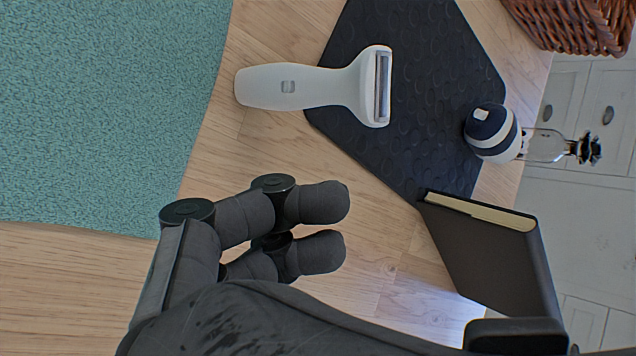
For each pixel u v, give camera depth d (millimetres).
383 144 526
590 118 2401
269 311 75
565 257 2295
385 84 293
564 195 2380
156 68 335
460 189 660
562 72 2571
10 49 273
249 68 372
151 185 342
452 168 637
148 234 346
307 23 431
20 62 278
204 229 128
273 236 156
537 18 687
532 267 522
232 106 387
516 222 501
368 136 506
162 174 347
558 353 70
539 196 2458
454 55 603
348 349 68
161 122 342
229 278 142
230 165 394
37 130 288
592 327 2134
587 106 2426
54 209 299
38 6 280
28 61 280
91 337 332
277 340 70
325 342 70
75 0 293
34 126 287
